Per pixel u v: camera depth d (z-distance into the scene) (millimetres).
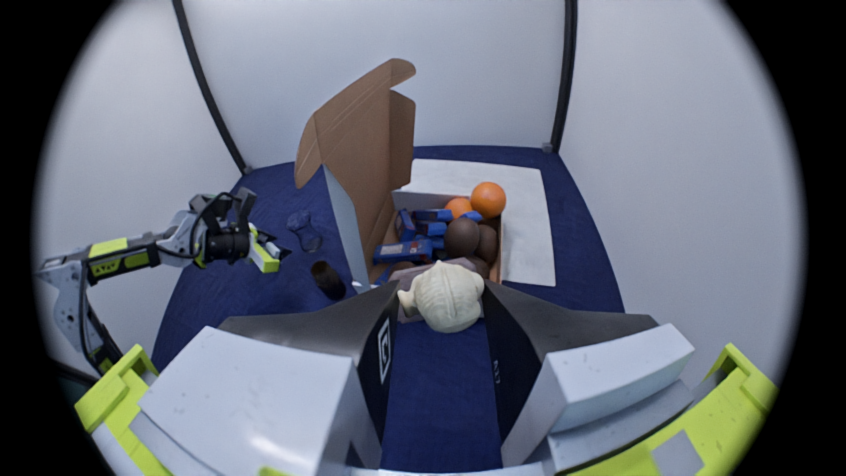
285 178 811
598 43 334
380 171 460
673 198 244
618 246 428
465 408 336
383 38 528
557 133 677
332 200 282
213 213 305
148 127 368
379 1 433
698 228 188
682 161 207
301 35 498
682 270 224
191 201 279
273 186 792
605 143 442
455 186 664
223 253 347
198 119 592
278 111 709
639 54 222
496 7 421
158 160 449
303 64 580
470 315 59
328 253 567
